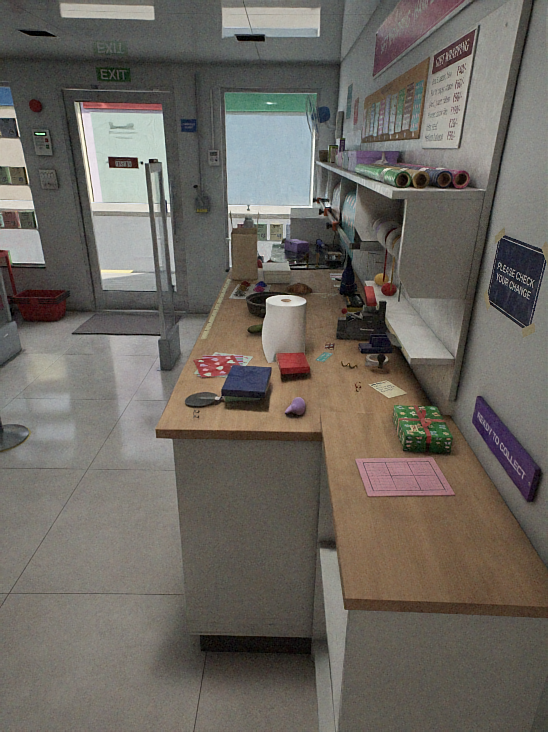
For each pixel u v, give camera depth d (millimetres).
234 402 1480
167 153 4628
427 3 1621
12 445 2860
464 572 832
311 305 2416
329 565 1396
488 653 827
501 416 1022
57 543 2177
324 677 1539
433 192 1083
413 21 1791
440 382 1348
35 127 4544
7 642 1755
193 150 4585
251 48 3636
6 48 3904
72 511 2365
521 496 936
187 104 4436
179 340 4136
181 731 1493
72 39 3481
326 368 1718
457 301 1231
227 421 1376
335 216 2721
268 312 1746
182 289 5151
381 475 1068
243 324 2143
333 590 1319
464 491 1026
